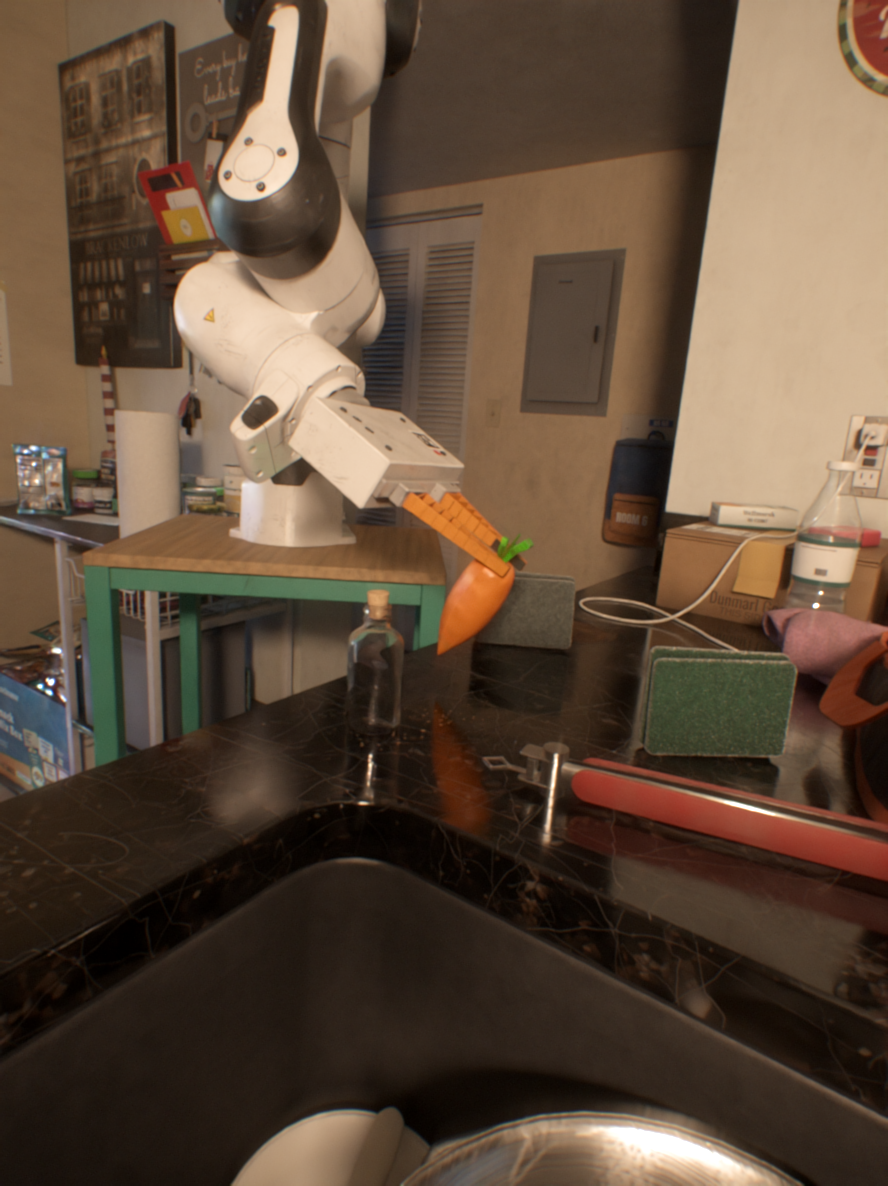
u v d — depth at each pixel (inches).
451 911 15.35
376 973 16.84
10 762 78.24
